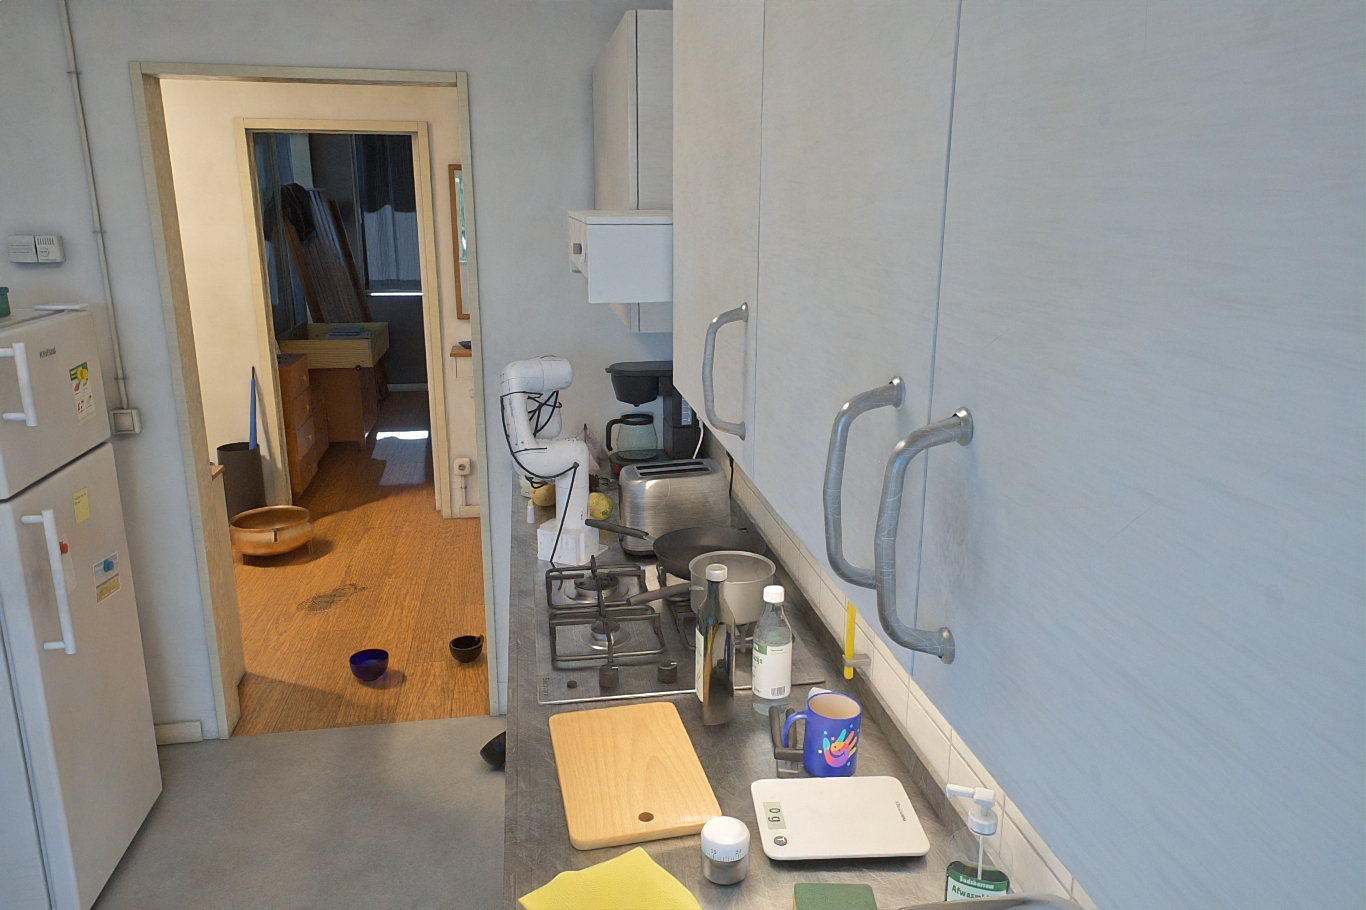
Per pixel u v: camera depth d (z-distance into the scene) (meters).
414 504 5.590
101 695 2.476
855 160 0.669
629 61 1.972
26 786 2.236
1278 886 0.312
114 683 2.553
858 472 0.686
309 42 2.735
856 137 0.665
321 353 6.464
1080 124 0.402
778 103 0.858
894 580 0.529
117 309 2.828
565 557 2.269
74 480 2.371
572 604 1.996
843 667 1.750
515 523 2.542
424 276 5.138
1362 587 0.276
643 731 1.539
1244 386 0.317
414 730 3.246
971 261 0.503
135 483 2.958
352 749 3.136
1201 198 0.333
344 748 3.142
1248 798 0.323
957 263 0.519
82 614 2.388
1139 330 0.369
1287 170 0.296
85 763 2.380
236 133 4.700
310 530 4.776
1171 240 0.349
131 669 2.662
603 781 1.408
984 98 0.483
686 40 1.299
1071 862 0.431
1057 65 0.418
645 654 1.791
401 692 3.491
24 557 2.129
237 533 4.625
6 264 2.754
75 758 2.330
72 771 2.314
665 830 1.306
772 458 0.926
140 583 3.036
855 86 0.664
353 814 2.811
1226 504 0.327
